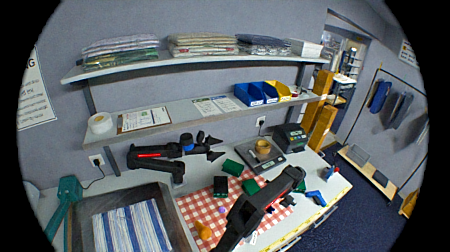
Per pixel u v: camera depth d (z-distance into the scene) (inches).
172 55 26.23
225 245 19.95
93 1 19.23
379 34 64.58
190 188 39.09
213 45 26.99
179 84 36.01
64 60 21.82
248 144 51.00
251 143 51.48
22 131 21.94
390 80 72.52
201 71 36.66
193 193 37.98
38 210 25.14
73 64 23.17
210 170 44.16
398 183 74.84
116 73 28.41
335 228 62.57
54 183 31.84
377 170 83.50
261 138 53.83
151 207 30.11
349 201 74.24
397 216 61.59
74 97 26.22
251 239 29.66
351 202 73.62
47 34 17.52
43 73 20.42
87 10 19.56
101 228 24.47
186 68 34.70
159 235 25.93
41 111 23.13
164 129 28.60
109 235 23.88
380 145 86.42
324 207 35.97
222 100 38.51
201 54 26.42
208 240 29.39
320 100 49.10
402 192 71.60
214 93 41.43
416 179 62.49
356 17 49.03
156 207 30.85
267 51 33.62
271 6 34.31
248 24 34.88
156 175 41.09
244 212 18.68
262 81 42.97
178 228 29.85
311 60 37.35
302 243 58.27
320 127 50.62
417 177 61.89
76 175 34.51
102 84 28.07
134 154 32.30
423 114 56.40
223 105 36.59
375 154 90.47
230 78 41.08
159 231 26.55
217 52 27.59
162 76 33.26
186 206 35.08
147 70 31.11
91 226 25.49
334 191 39.88
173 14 27.28
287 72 48.65
